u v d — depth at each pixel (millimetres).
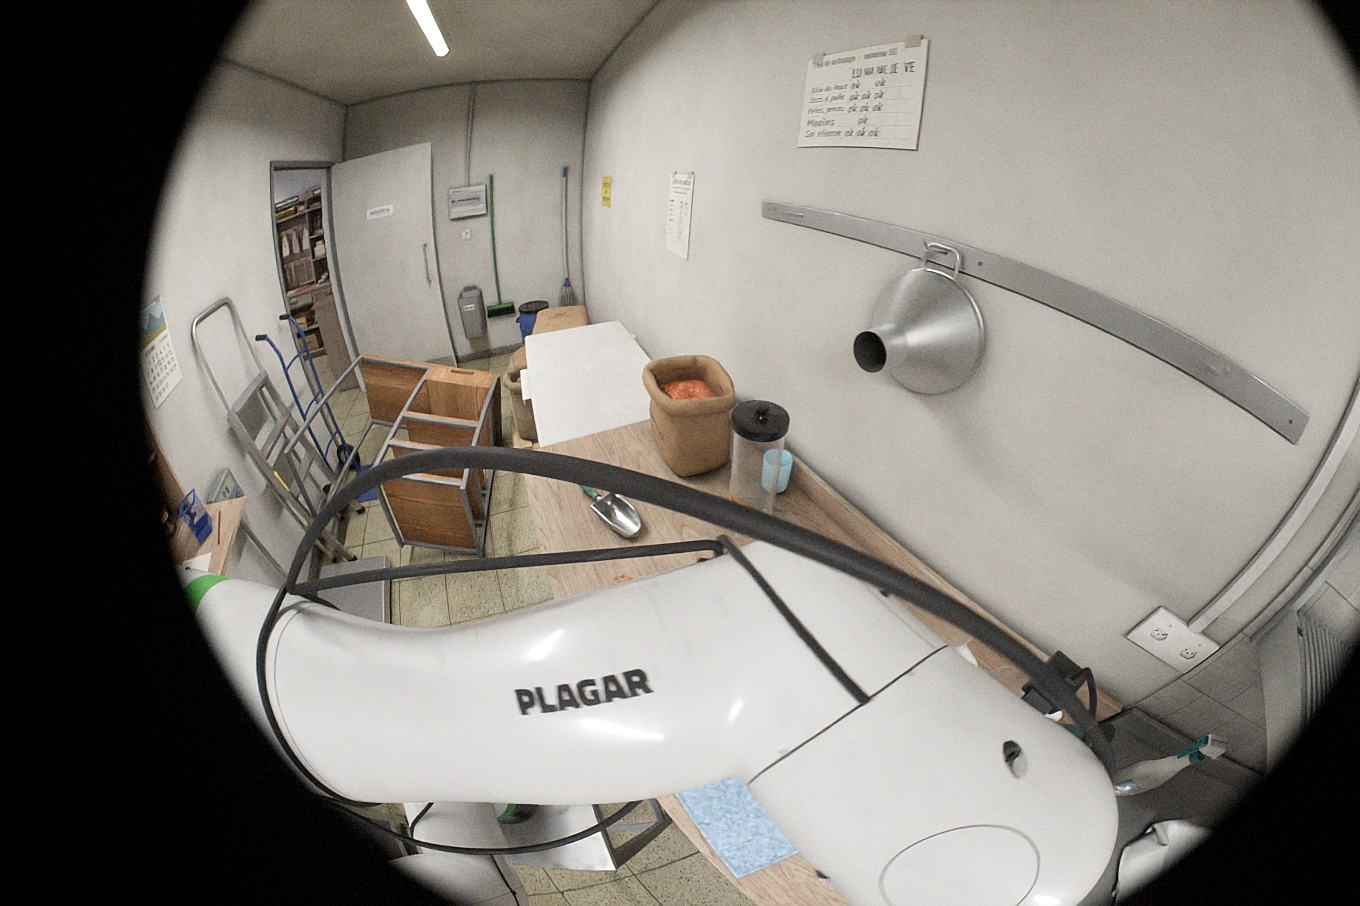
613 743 61
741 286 984
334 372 1614
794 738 69
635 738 65
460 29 865
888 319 516
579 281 3158
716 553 151
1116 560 338
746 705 82
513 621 91
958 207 484
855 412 740
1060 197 360
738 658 95
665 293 1441
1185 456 264
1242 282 182
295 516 494
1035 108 344
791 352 868
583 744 57
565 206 2766
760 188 841
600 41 1551
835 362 759
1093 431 377
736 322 1039
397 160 1412
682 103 1084
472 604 959
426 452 56
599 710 68
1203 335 238
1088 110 288
